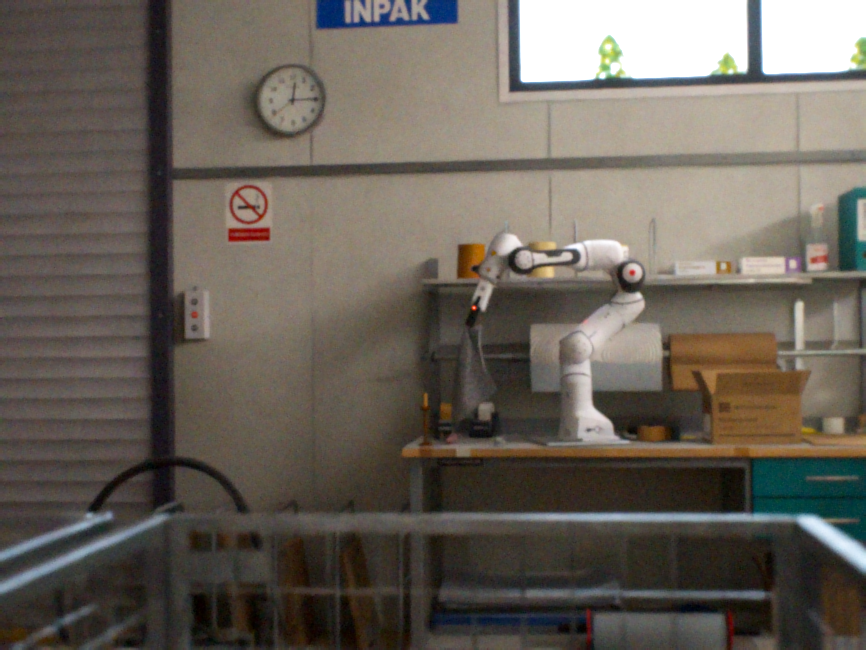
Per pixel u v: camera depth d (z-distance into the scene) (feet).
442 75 16.573
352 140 16.694
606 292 16.153
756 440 13.889
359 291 16.646
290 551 15.650
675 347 15.344
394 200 16.615
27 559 4.151
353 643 15.845
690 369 15.344
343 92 16.720
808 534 4.367
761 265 15.204
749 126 16.108
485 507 16.404
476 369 14.410
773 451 13.444
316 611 16.633
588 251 14.317
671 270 15.680
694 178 16.175
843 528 13.442
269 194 16.797
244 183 16.839
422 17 16.605
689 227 16.171
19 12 17.078
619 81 16.372
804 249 16.002
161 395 16.674
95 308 16.885
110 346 16.851
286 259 16.766
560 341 14.412
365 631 15.441
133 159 16.863
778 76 16.143
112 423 16.828
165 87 16.745
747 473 13.631
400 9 16.641
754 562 16.001
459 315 16.363
